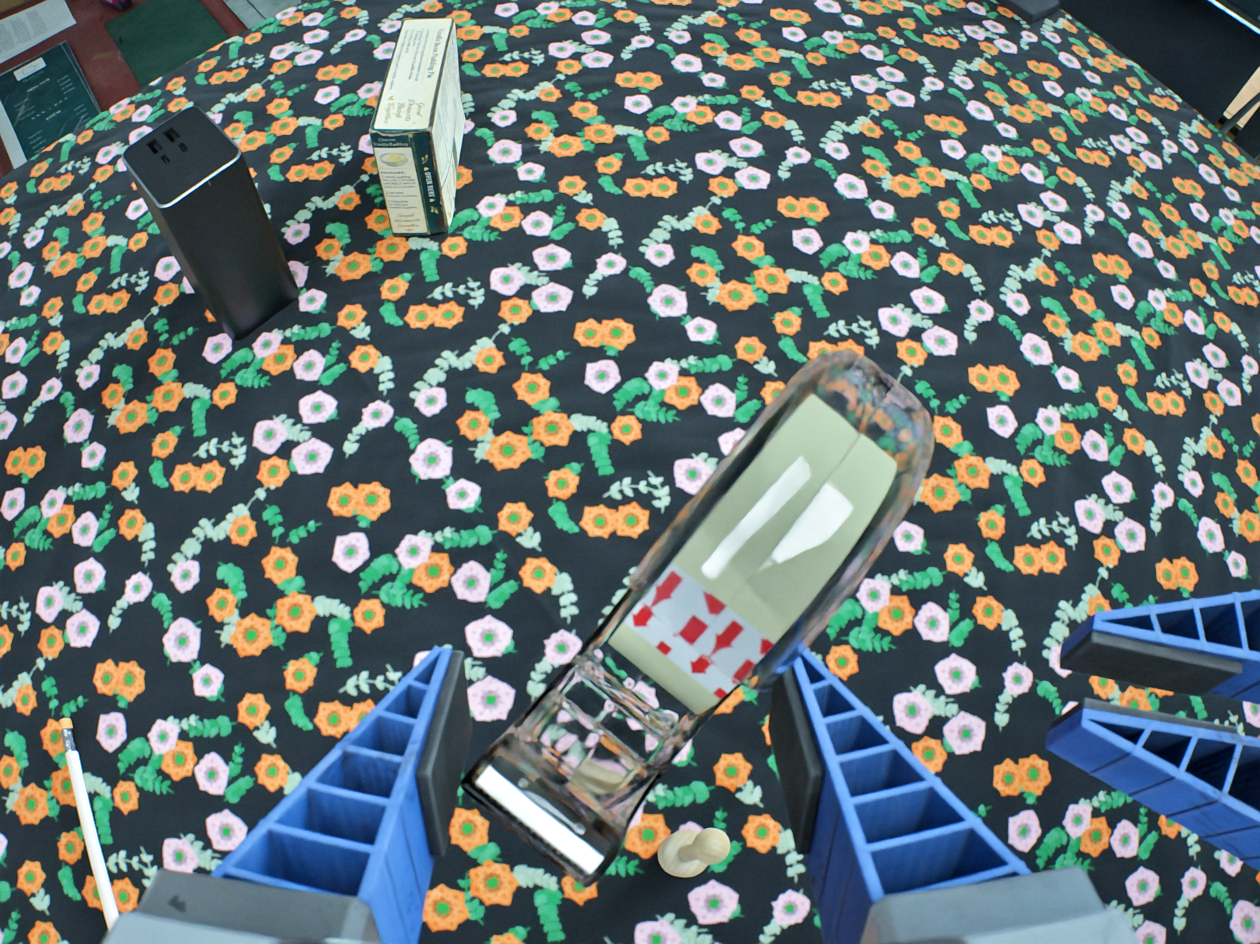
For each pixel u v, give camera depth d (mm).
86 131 546
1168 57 1303
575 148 533
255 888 81
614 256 494
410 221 482
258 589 400
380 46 581
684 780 371
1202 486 447
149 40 1223
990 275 504
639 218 508
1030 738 382
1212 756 119
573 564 413
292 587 402
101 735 362
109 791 350
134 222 502
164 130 380
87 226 501
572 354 464
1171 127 600
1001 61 612
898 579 416
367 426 441
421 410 446
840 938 97
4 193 518
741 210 515
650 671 137
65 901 324
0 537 402
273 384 450
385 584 405
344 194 512
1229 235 546
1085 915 62
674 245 500
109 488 419
